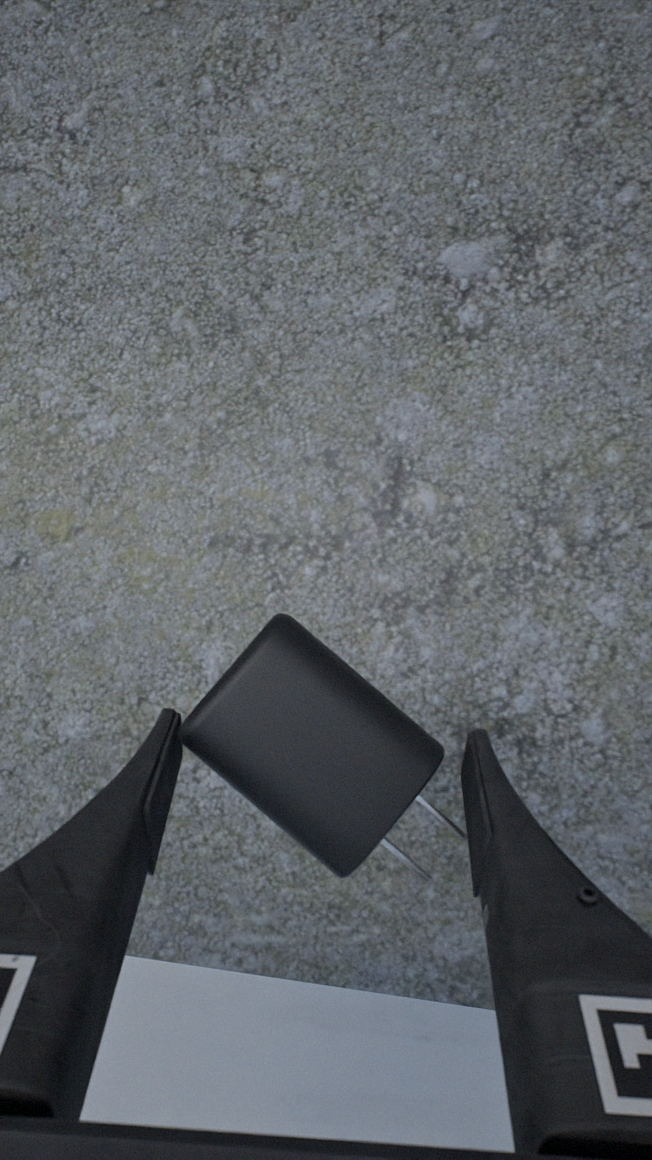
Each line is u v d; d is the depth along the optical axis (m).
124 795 0.173
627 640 0.328
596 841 0.326
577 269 0.336
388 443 0.342
